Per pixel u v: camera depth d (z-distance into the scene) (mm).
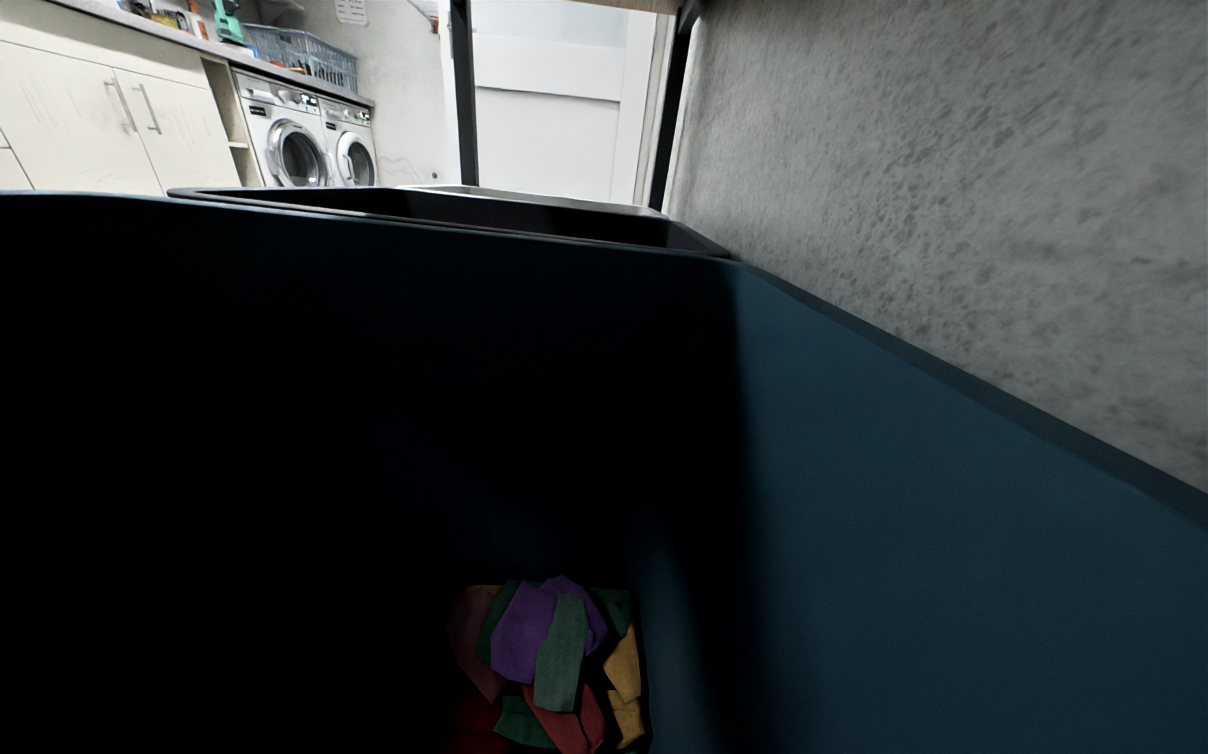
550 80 1568
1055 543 73
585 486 331
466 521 345
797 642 143
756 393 194
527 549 365
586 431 304
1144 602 62
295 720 302
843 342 136
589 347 271
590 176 1732
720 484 224
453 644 317
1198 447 92
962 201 158
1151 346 101
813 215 267
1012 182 139
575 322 262
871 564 114
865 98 224
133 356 244
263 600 358
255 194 323
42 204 201
